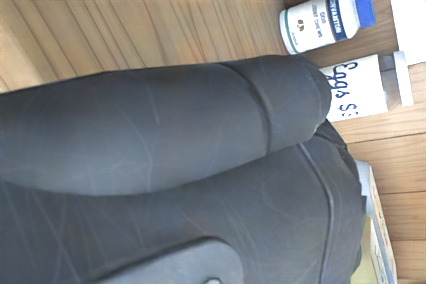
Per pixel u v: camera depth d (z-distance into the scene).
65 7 0.180
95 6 0.199
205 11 0.315
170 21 0.263
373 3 0.509
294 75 0.052
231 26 0.360
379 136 0.618
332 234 0.054
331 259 0.056
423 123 0.577
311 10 0.485
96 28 0.197
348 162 0.062
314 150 0.055
